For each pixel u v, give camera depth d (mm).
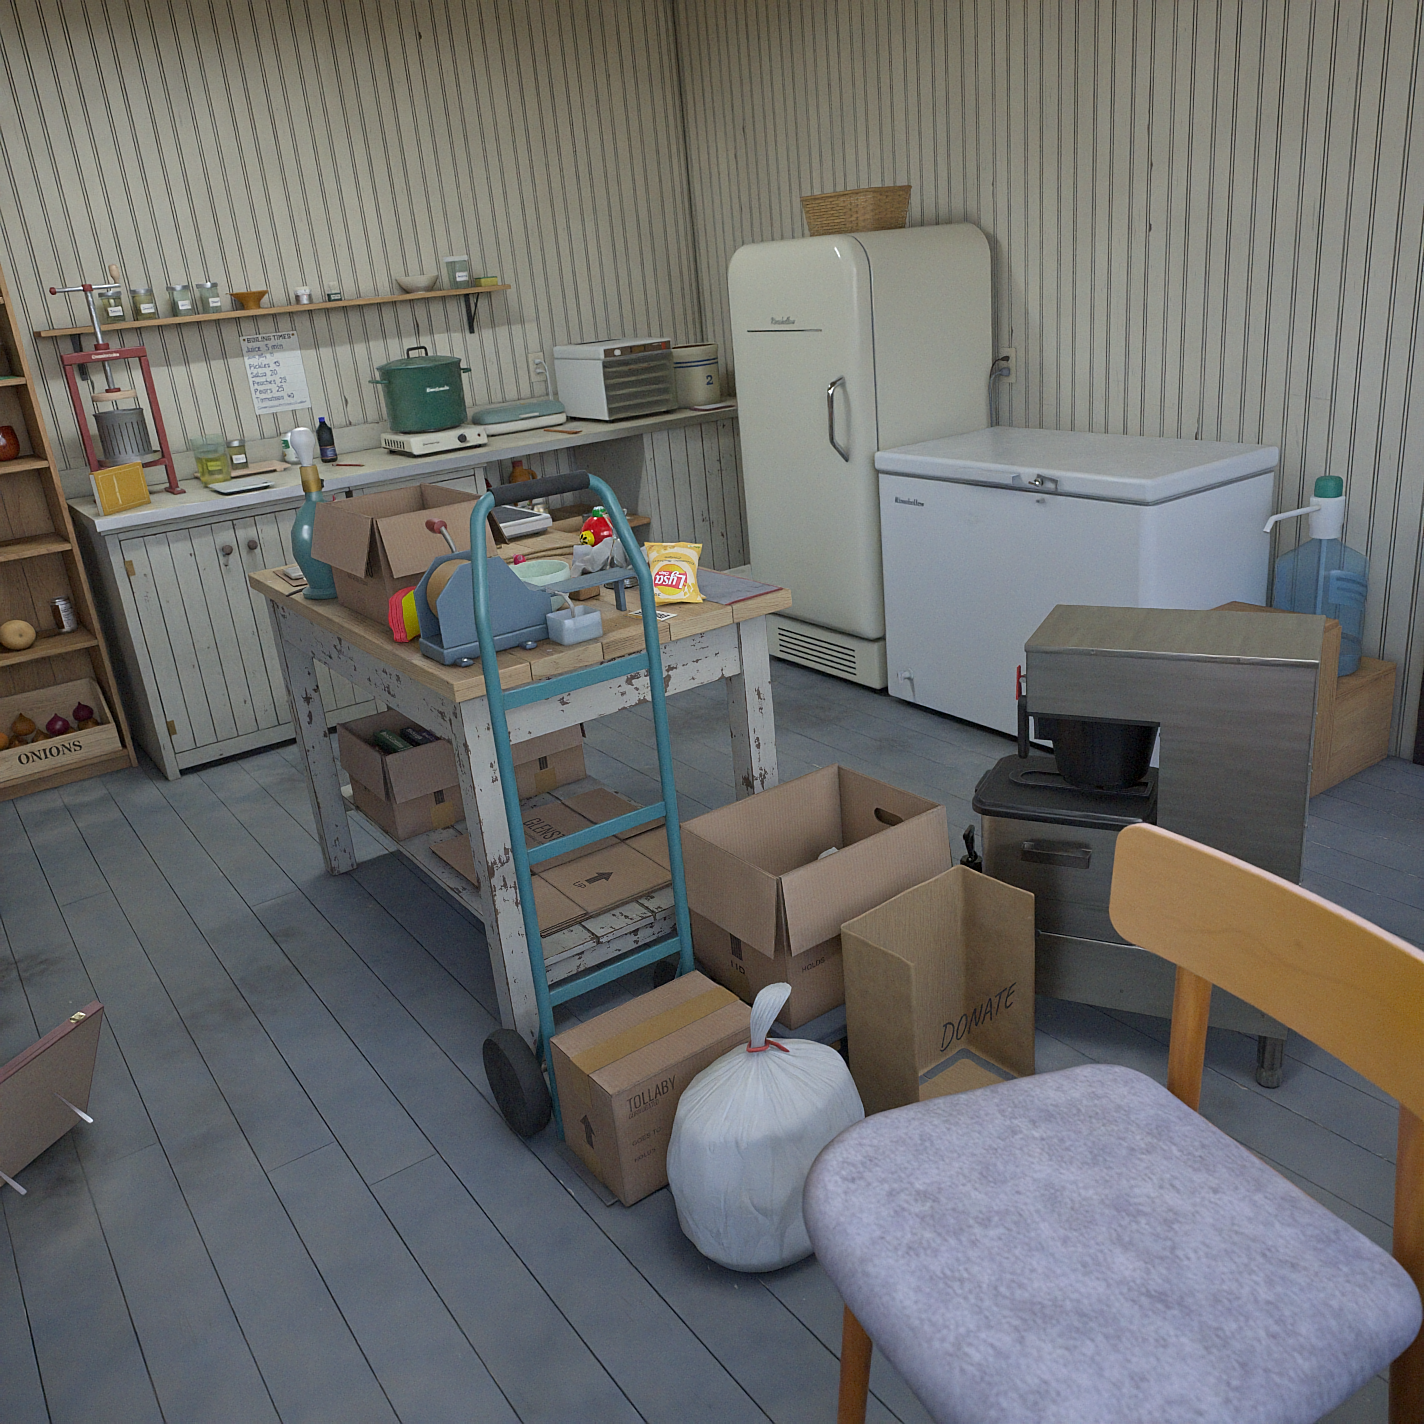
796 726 4122
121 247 4241
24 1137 2254
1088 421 4033
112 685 4226
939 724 4023
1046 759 2435
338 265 4664
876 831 2573
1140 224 3687
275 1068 2561
